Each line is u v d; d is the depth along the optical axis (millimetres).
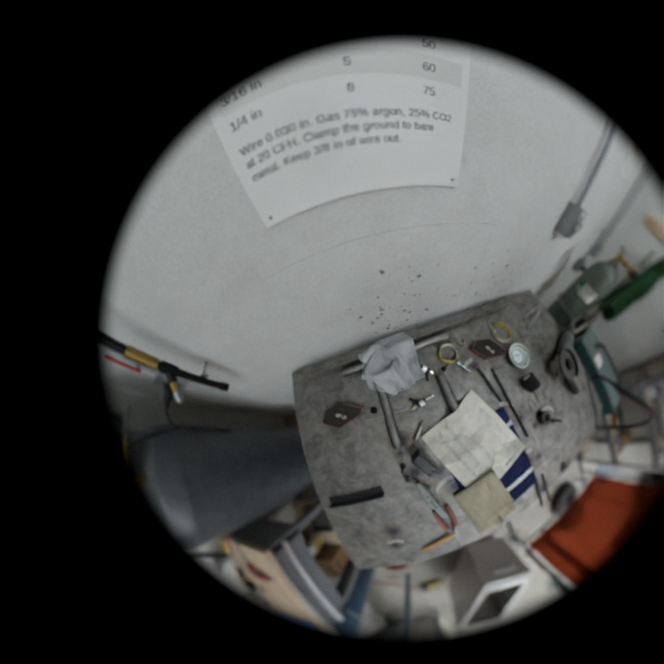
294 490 428
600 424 594
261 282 172
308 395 398
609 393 285
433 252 267
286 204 104
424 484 275
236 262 121
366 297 316
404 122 60
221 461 185
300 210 119
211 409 429
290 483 418
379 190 138
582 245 369
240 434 361
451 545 162
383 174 118
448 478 278
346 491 264
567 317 530
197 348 163
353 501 243
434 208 183
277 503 299
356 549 159
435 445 325
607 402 285
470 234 246
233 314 179
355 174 108
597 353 390
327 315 313
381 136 72
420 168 119
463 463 291
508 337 458
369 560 137
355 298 305
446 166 119
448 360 427
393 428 333
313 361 466
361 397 396
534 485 217
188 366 168
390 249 232
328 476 283
